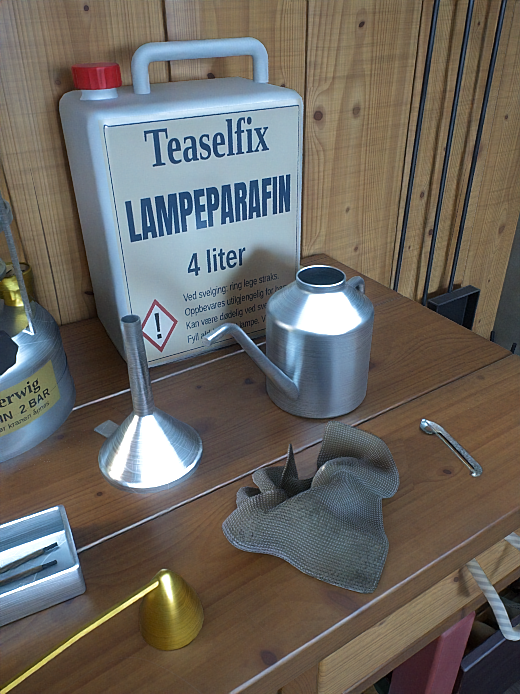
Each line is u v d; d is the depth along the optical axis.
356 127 0.724
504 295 1.070
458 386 0.518
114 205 0.455
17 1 0.478
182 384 0.528
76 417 0.489
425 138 0.797
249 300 0.561
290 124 0.494
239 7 0.579
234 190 0.498
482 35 0.768
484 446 0.450
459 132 0.827
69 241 0.592
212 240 0.511
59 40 0.507
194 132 0.458
